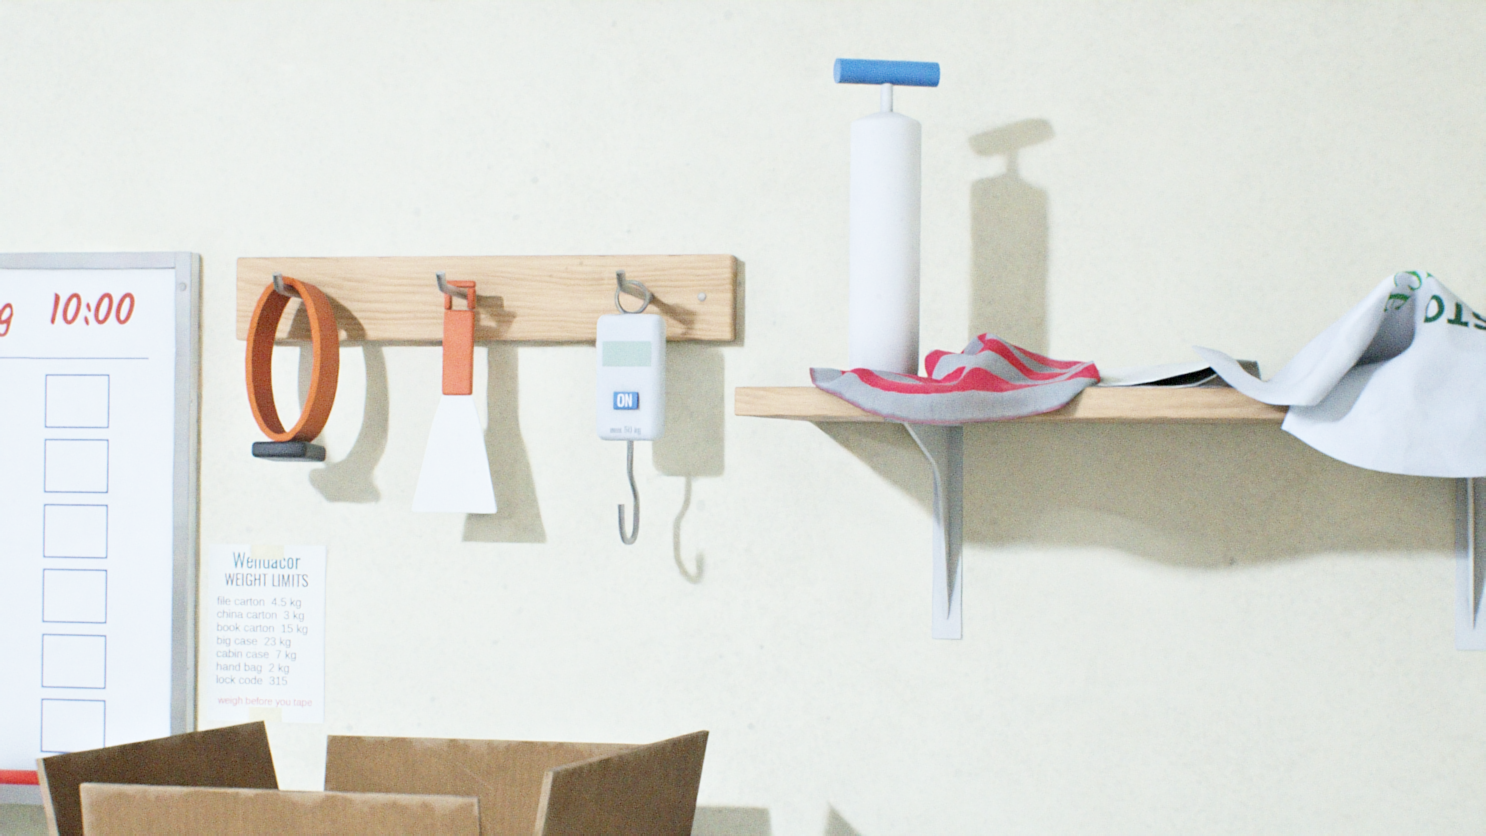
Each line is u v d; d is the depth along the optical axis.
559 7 2.871
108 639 2.947
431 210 2.896
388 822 2.298
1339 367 2.437
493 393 2.880
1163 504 2.740
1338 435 2.451
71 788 2.426
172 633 2.929
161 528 2.937
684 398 2.839
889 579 2.794
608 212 2.858
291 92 2.929
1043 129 2.769
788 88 2.821
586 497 2.858
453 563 2.886
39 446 2.966
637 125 2.853
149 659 2.938
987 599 2.774
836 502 2.806
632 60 2.855
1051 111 2.767
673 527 2.839
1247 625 2.722
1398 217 2.698
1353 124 2.708
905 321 2.644
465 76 2.890
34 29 2.988
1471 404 2.416
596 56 2.862
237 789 2.323
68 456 2.959
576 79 2.866
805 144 2.817
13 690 2.968
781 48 2.823
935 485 2.784
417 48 2.901
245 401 2.934
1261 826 2.717
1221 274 2.732
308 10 2.926
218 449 2.940
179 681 2.927
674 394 2.841
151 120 2.960
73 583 2.956
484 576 2.879
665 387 2.843
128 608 2.943
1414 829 2.687
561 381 2.865
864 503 2.800
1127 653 2.745
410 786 2.765
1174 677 2.736
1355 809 2.699
